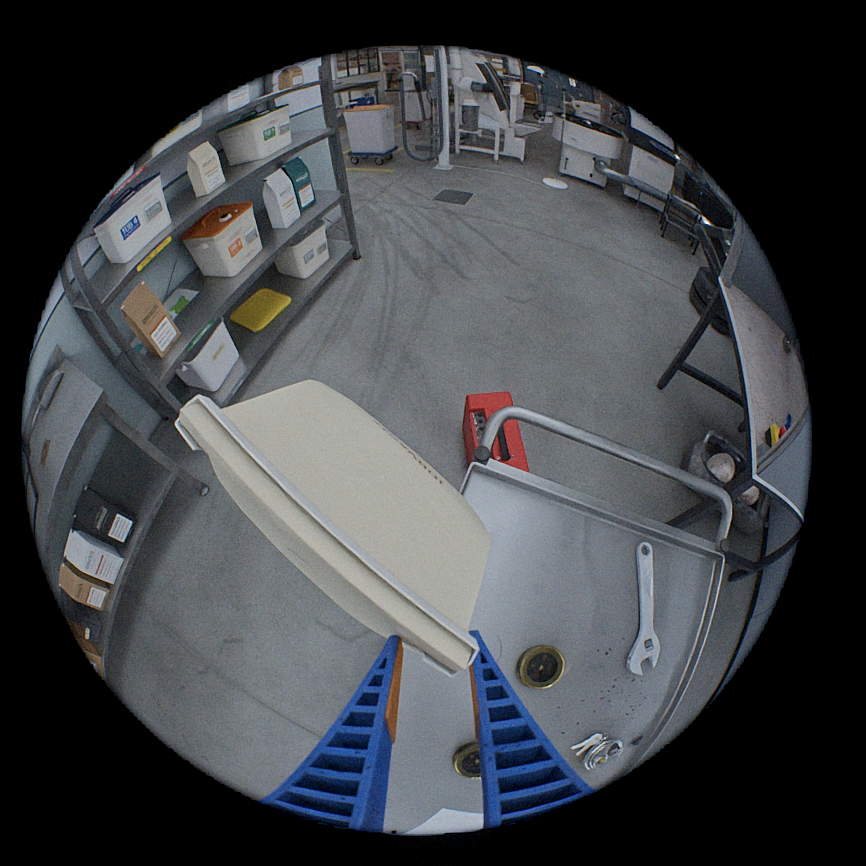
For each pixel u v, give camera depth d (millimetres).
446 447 1530
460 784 328
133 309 989
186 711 985
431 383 1684
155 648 1121
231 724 990
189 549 1350
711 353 1750
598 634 424
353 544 121
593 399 1612
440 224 2353
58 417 770
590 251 2195
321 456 159
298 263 1820
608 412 1576
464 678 413
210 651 1145
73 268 546
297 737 990
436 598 138
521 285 1998
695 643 386
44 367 798
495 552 492
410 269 2095
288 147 1224
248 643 1172
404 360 1754
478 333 1820
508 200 2553
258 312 1810
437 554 158
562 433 527
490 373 1698
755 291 875
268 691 1081
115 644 1088
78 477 1176
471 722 381
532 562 482
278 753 942
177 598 1245
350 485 157
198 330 1257
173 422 1661
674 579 446
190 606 1232
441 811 296
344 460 166
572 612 444
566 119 2191
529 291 1971
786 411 676
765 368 753
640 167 2247
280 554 1343
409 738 373
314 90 1404
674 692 350
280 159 1186
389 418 1606
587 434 516
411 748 364
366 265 2138
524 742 74
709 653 987
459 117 2641
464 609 142
